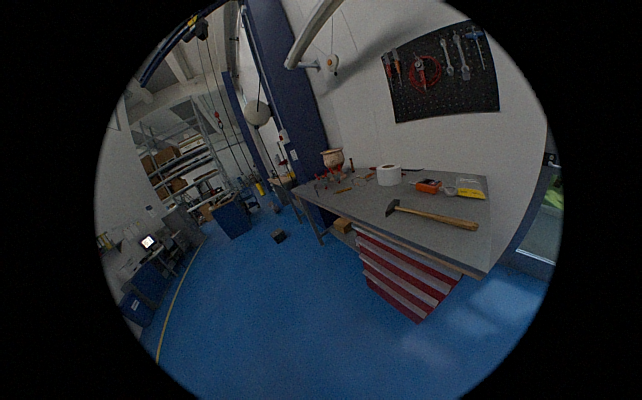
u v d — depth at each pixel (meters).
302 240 1.899
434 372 0.305
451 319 0.528
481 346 0.272
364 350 0.579
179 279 1.617
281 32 0.772
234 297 1.182
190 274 1.718
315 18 0.371
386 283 0.663
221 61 3.061
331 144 1.547
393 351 0.518
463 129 0.482
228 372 0.448
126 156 1.236
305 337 0.739
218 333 0.769
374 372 0.437
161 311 0.899
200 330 0.769
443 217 0.333
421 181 0.541
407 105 0.658
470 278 0.682
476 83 0.291
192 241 2.761
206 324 0.847
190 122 6.402
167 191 3.691
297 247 1.780
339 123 1.250
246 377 0.442
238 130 12.060
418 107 0.613
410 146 0.812
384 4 0.272
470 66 0.260
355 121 1.081
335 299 0.985
